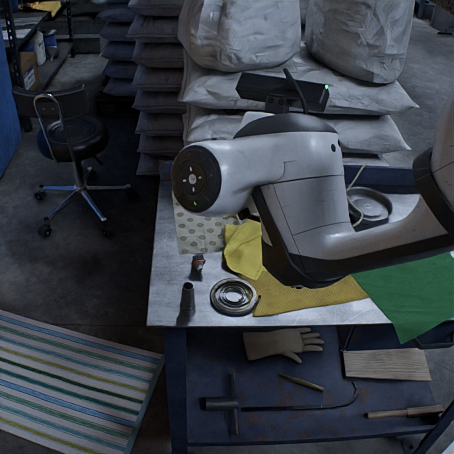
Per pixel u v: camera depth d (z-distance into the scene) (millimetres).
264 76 634
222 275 1069
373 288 1053
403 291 1049
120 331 1962
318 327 1754
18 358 1813
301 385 1559
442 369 1870
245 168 472
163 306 991
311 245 466
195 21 1292
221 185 470
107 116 3406
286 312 994
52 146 2149
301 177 467
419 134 3455
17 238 2363
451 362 1897
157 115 2602
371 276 1082
